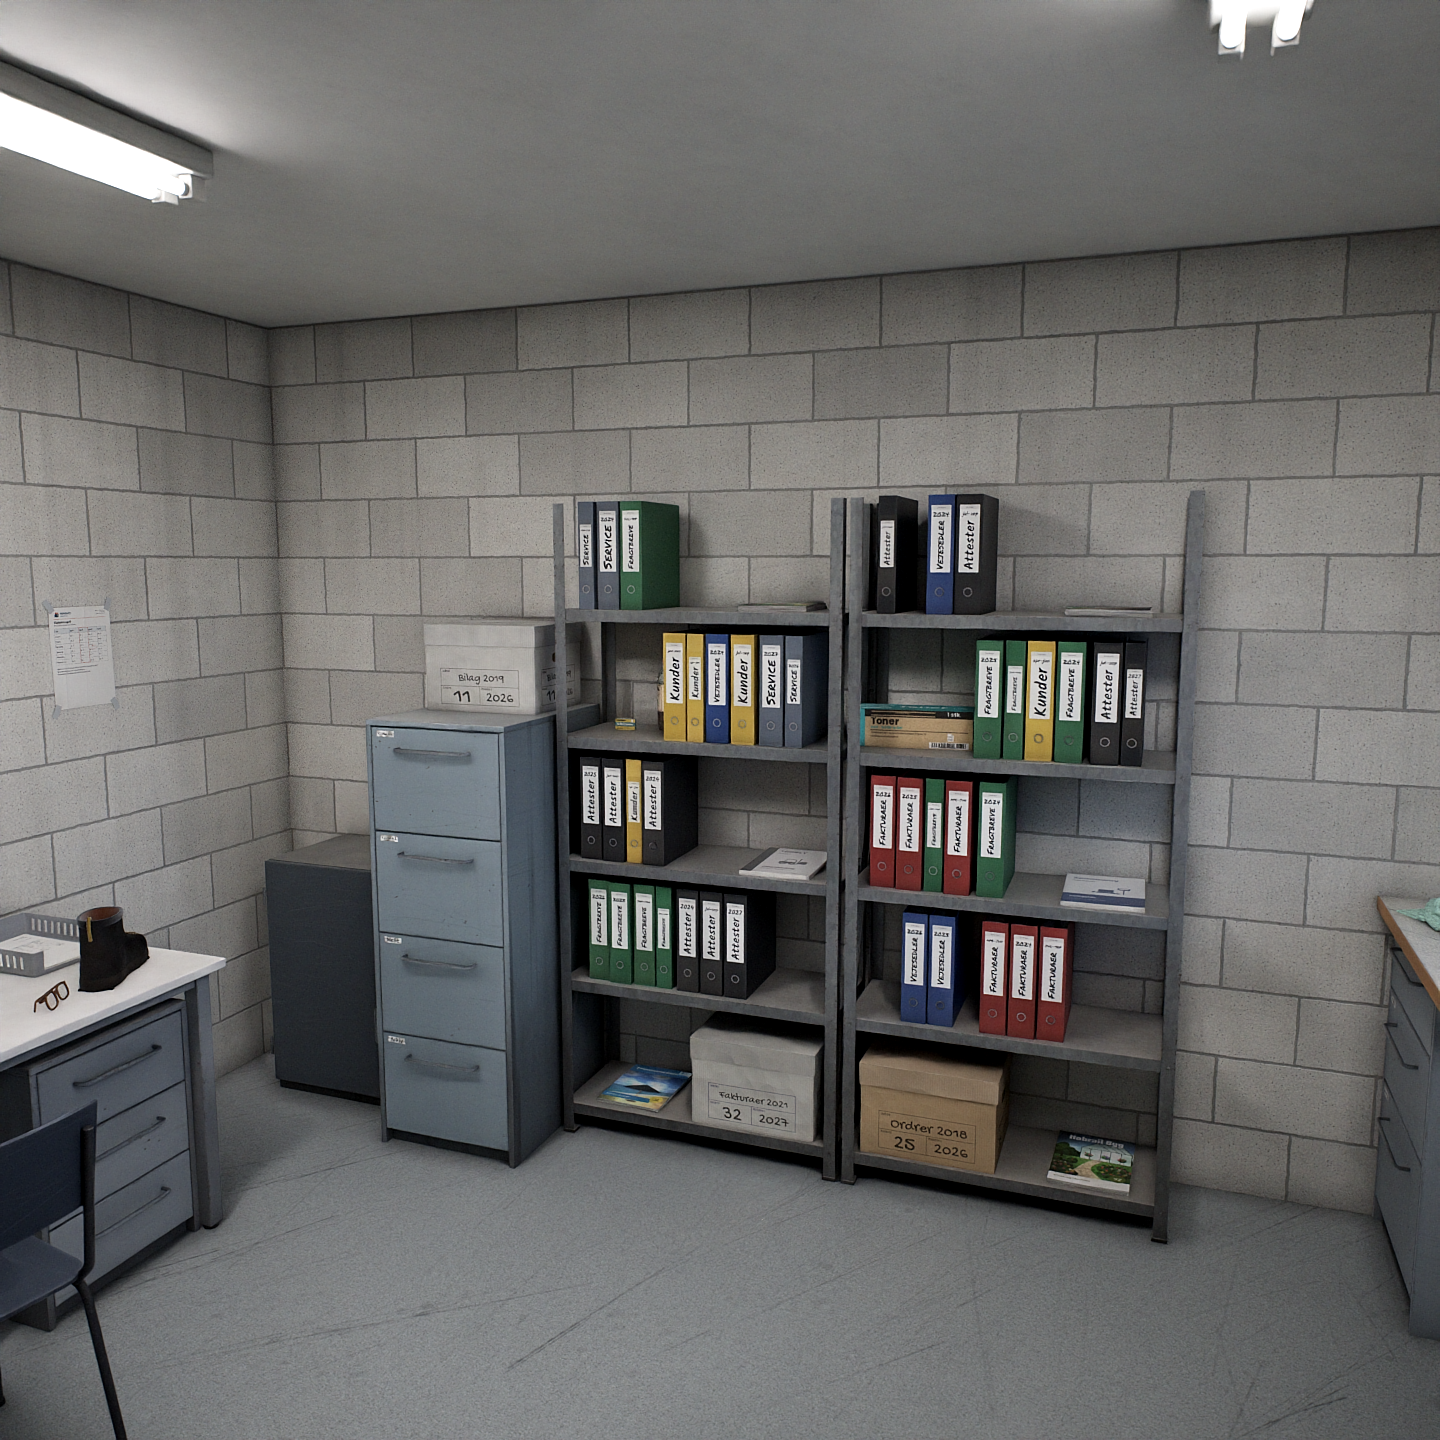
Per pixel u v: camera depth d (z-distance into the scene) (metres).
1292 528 3.097
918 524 3.438
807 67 1.979
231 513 4.037
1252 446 3.106
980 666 3.108
